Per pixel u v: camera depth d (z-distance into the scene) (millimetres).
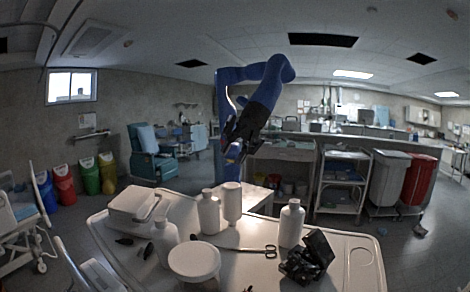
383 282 204
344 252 341
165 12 1311
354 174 1813
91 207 1965
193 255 260
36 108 1346
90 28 1064
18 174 1045
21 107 1030
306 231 453
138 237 410
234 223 499
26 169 1222
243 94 6858
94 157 2432
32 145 1348
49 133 1681
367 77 3963
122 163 3383
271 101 465
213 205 433
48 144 1677
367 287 213
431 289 374
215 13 1480
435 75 1683
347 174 1838
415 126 4436
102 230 402
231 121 436
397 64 2260
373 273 243
